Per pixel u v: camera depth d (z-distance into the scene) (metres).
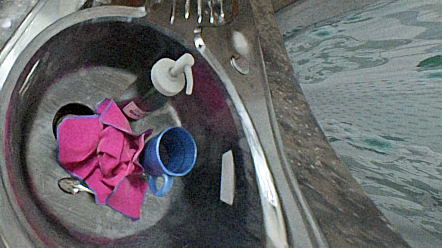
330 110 0.660
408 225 0.547
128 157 0.352
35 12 0.303
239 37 0.354
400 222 0.553
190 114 0.390
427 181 0.557
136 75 0.459
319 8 1.103
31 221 0.200
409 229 0.550
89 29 0.348
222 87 0.309
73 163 0.365
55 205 0.326
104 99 0.420
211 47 0.326
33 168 0.351
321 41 0.773
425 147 0.576
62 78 0.432
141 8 0.342
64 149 0.338
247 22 0.386
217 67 0.315
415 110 0.589
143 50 0.403
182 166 0.315
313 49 0.775
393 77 0.632
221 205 0.255
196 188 0.316
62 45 0.342
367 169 0.591
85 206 0.331
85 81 0.443
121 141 0.347
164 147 0.389
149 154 0.324
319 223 0.218
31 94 0.357
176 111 0.425
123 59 0.441
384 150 0.599
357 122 0.628
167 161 0.376
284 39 0.887
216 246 0.223
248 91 0.294
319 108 0.679
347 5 1.027
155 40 0.372
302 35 0.817
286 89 0.310
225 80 0.306
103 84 0.446
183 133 0.323
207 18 0.379
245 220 0.224
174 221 0.298
